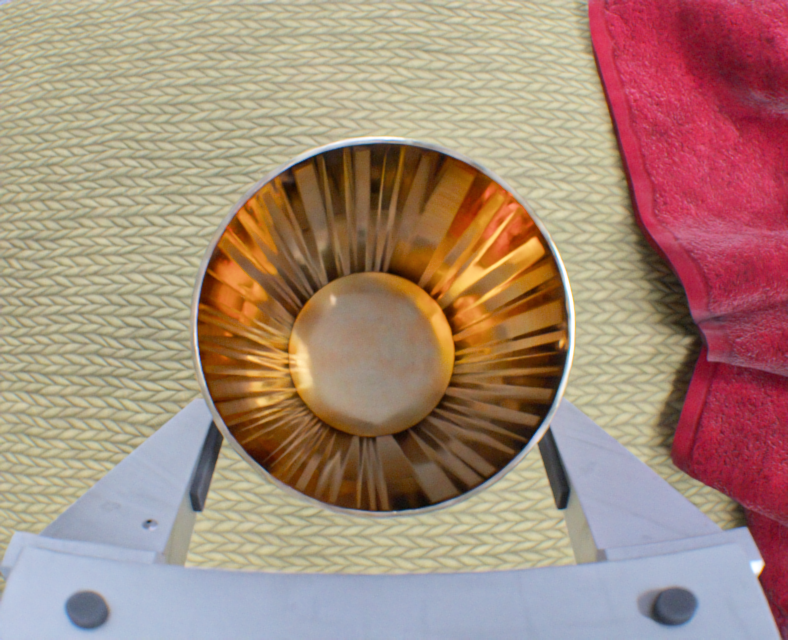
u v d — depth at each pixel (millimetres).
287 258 176
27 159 224
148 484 121
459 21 238
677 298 229
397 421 216
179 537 115
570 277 228
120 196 224
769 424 204
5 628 65
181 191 225
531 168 232
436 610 75
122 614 72
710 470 203
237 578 79
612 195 232
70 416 214
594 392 223
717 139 234
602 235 230
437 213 164
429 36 237
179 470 126
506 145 233
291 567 211
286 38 234
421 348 219
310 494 128
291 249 173
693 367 226
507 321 168
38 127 226
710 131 234
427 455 170
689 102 235
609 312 227
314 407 215
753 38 205
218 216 225
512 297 162
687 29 224
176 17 234
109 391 215
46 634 66
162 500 117
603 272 229
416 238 185
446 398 211
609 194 232
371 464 171
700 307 210
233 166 227
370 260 210
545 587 77
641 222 225
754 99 224
